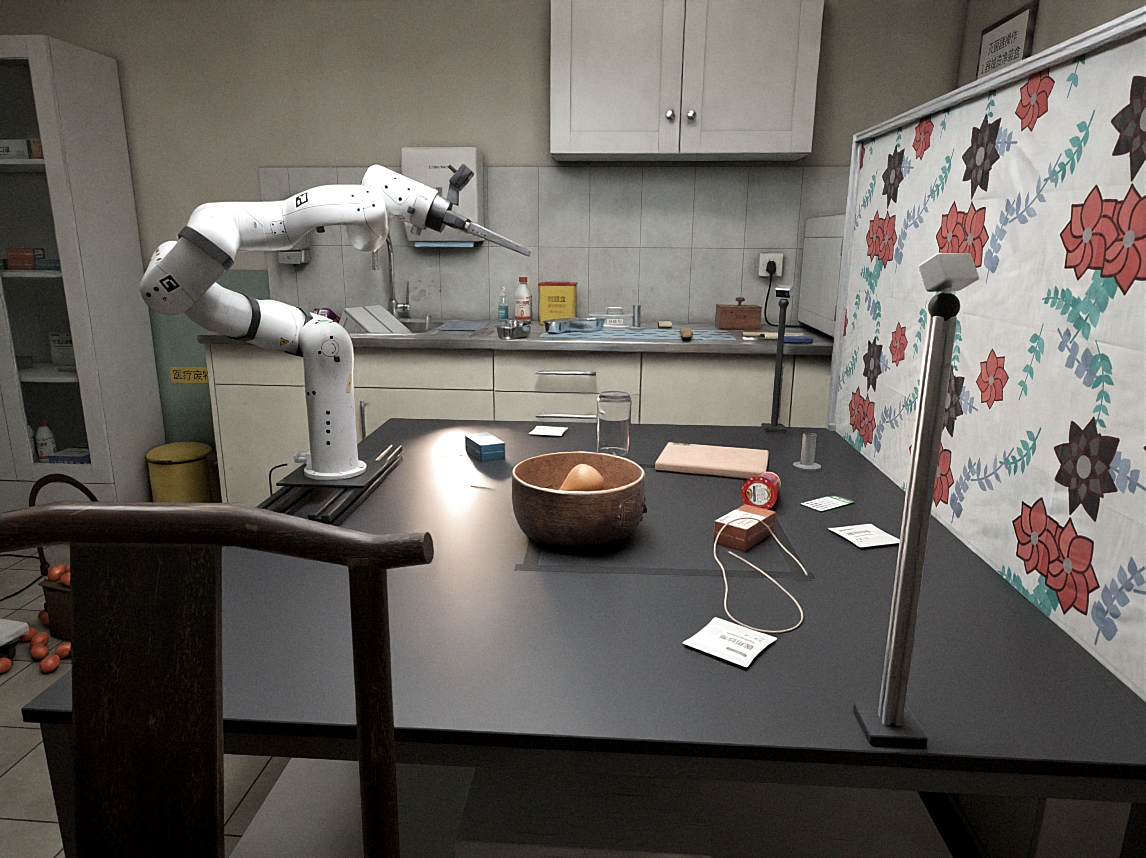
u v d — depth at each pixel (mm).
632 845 1073
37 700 880
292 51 2905
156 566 671
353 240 1394
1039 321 1133
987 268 1295
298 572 1221
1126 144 948
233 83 2953
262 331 1438
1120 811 1200
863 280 1942
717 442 2023
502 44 2835
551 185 2937
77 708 678
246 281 3143
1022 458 1171
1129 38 947
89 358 2880
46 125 2675
